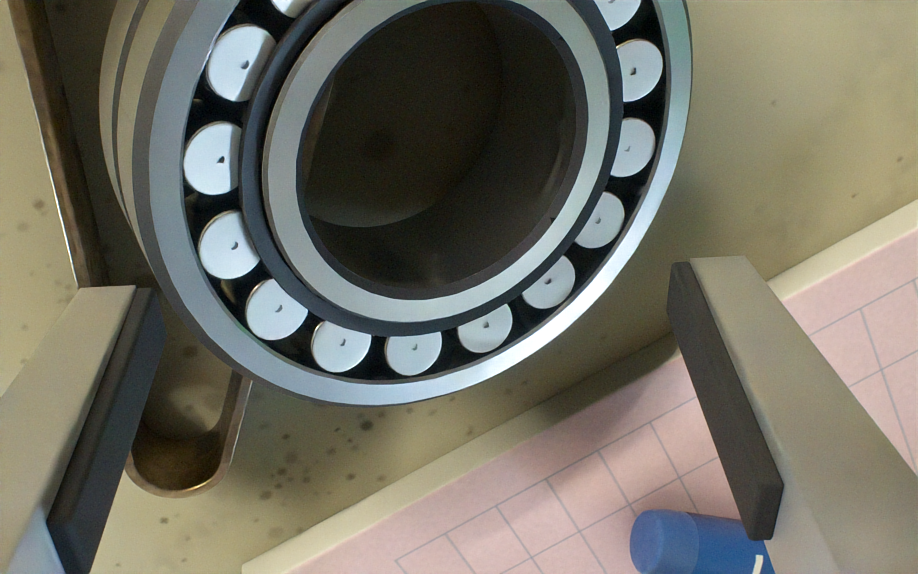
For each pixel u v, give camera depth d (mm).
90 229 153
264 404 181
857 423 80
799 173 179
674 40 137
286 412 183
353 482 193
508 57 149
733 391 86
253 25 111
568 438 187
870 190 184
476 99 161
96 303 100
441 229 153
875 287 185
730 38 165
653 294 186
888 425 202
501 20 142
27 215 156
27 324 165
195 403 178
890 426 202
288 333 133
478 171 158
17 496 76
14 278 161
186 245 118
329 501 194
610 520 199
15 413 85
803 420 80
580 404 186
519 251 144
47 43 140
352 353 140
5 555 71
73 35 145
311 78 115
